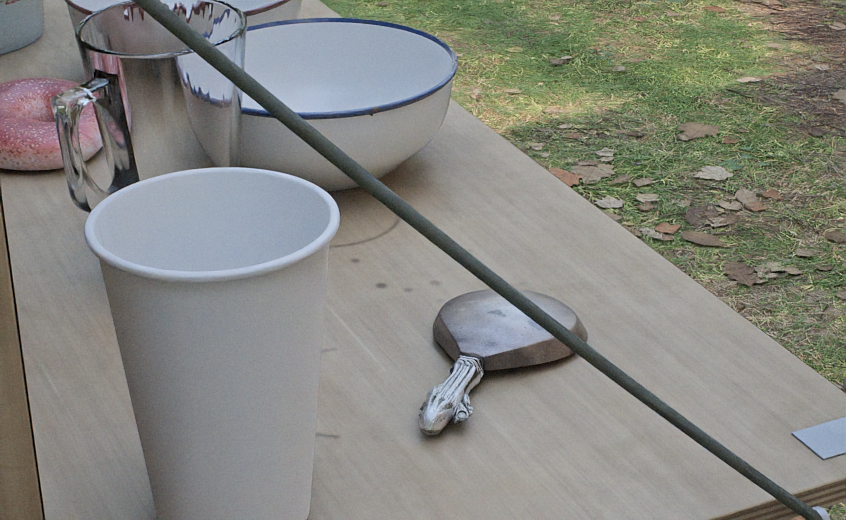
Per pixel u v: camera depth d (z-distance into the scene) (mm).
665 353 773
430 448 705
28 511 526
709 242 2485
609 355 772
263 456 620
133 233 638
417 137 913
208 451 613
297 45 1011
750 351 773
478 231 887
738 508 664
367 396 742
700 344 780
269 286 584
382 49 1006
